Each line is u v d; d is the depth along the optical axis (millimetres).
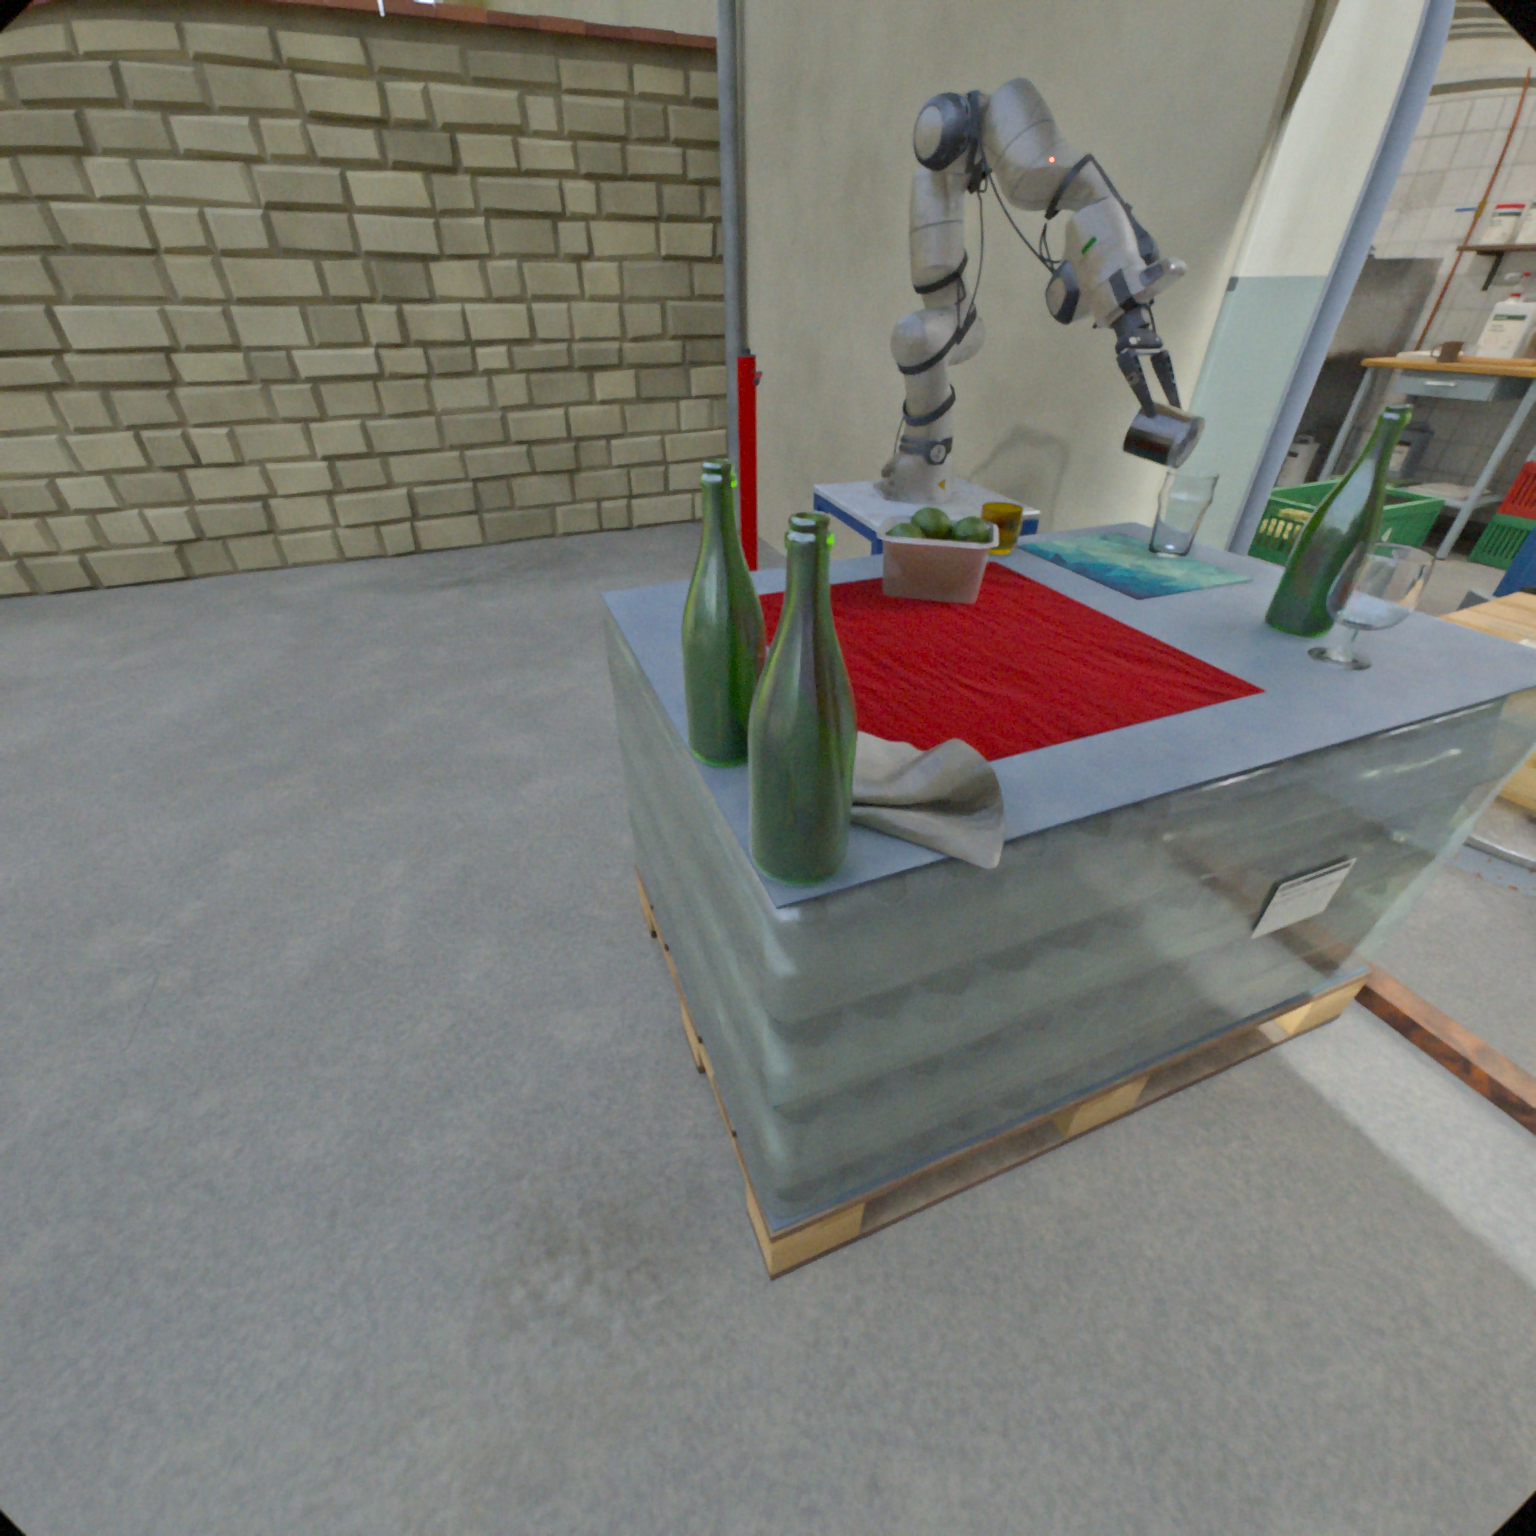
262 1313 981
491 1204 1093
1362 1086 1247
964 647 997
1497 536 3503
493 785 2026
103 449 3148
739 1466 850
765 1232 955
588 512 4048
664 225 3449
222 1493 837
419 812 1923
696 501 4255
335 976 1462
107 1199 1107
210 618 3098
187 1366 935
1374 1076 1263
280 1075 1277
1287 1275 1011
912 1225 1064
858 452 2816
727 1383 912
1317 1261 1025
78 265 2841
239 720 2348
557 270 3399
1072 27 1575
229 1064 1296
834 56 2413
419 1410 895
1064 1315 971
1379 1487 833
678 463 4109
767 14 2764
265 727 2309
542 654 2755
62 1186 1125
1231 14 1280
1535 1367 922
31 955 1517
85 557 3340
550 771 2084
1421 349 3942
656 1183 1118
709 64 3225
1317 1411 891
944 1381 913
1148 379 1573
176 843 1822
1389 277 3675
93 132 2681
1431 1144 1164
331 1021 1371
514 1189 1111
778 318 3223
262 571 3627
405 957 1503
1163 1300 985
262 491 3430
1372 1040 1323
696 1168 1137
